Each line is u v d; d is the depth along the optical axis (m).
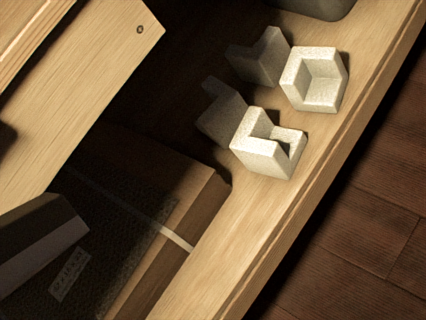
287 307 0.887
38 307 0.793
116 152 0.886
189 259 0.787
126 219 0.799
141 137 0.877
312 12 0.902
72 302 0.765
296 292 0.894
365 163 0.959
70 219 0.078
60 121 0.439
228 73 0.951
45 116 0.427
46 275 0.819
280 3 0.949
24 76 0.400
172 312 0.752
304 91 0.804
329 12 0.872
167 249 0.752
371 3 0.880
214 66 0.978
